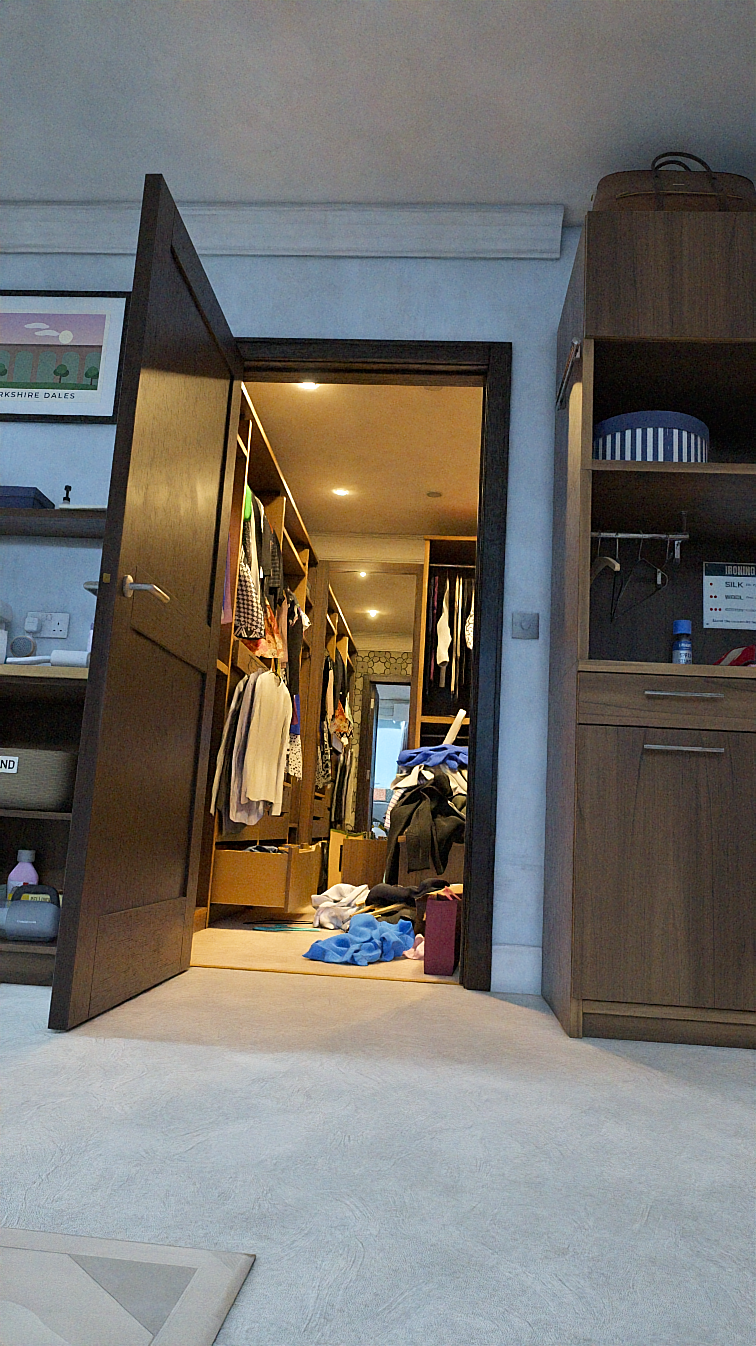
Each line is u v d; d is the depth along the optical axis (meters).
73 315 3.148
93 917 1.976
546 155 2.789
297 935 3.744
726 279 2.390
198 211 3.105
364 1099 1.532
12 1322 0.793
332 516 6.146
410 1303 0.879
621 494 2.496
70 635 2.960
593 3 2.274
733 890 2.116
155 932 2.400
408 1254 0.980
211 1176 1.164
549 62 2.454
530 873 2.734
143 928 2.304
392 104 2.627
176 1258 0.926
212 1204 1.079
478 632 2.876
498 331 3.055
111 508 2.060
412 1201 1.121
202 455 2.679
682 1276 0.966
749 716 2.185
